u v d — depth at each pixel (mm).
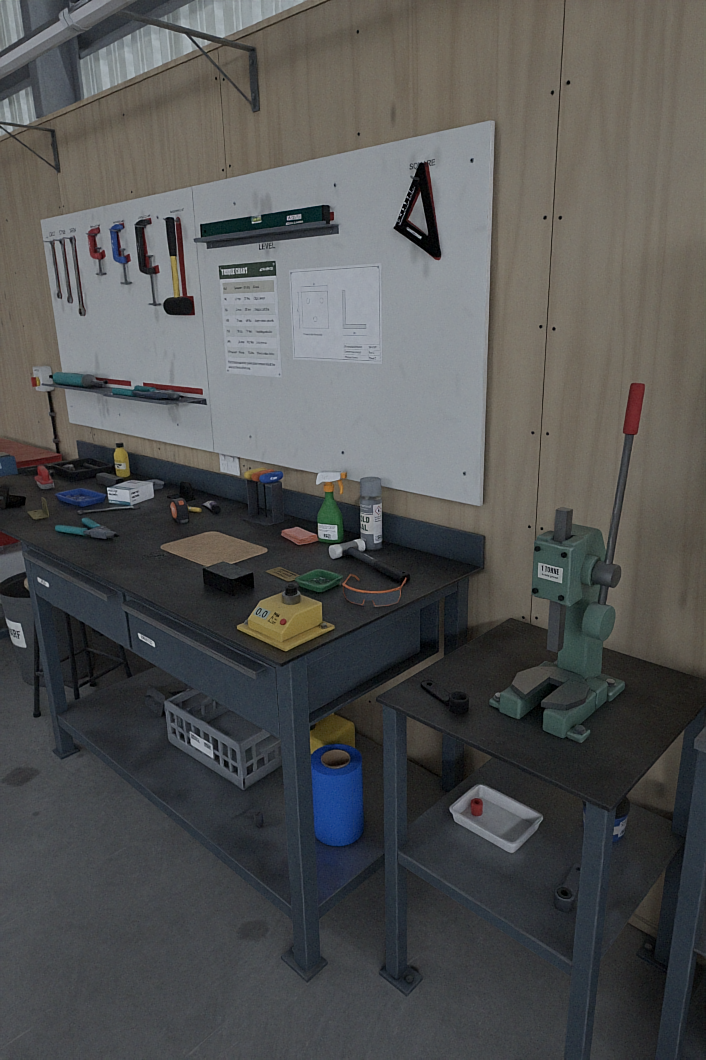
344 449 2219
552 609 1434
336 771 1933
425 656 2009
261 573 1978
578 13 1487
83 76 3266
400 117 1844
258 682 1652
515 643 1800
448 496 1978
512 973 1808
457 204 1746
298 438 2357
